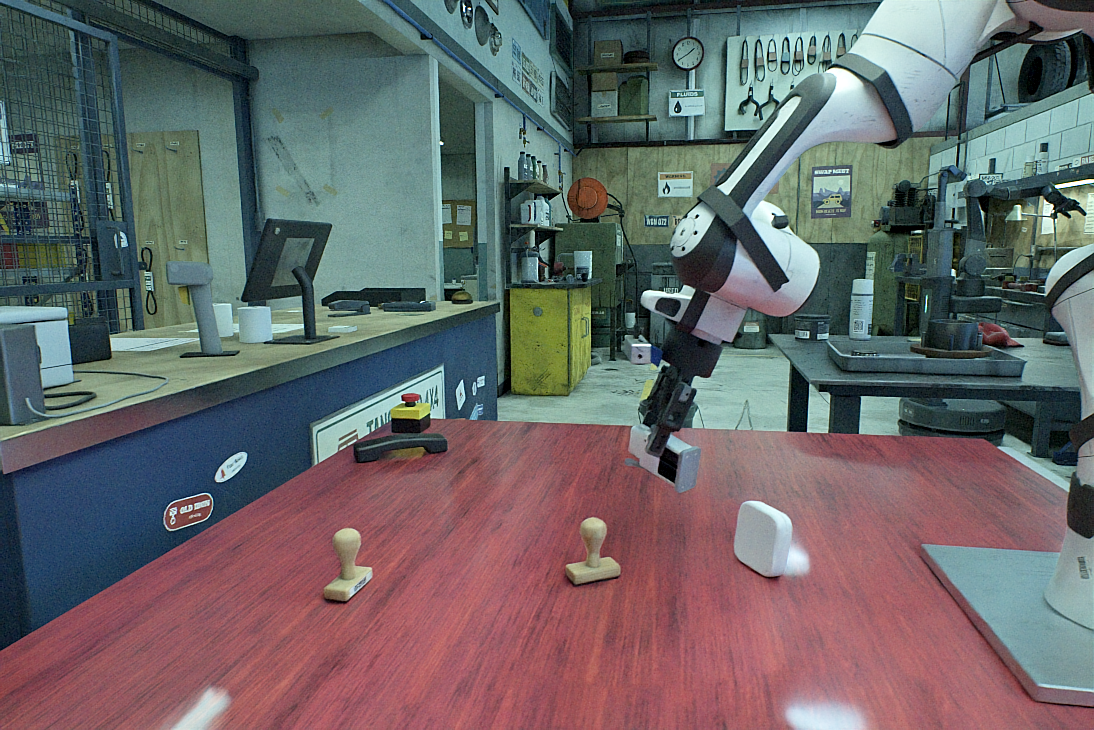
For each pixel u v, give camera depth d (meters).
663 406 0.918
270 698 0.636
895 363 1.703
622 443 1.467
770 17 8.363
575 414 5.059
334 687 0.651
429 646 0.718
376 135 4.131
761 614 0.777
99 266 3.165
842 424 1.703
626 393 5.788
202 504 1.172
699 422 4.802
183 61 3.655
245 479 1.286
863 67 0.714
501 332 5.700
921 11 0.690
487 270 5.505
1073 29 0.686
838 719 0.603
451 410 2.408
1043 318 3.947
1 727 0.599
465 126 7.147
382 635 0.739
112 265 3.149
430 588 0.842
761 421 4.818
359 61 4.083
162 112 4.367
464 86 4.799
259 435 1.325
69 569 0.921
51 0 2.838
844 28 8.215
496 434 1.545
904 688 0.645
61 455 0.889
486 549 0.950
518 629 0.749
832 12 8.236
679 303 0.899
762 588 0.836
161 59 4.315
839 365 1.792
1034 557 0.875
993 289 4.540
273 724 0.601
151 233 4.491
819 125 0.729
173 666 0.686
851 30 8.038
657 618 0.770
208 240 4.441
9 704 0.630
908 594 0.819
